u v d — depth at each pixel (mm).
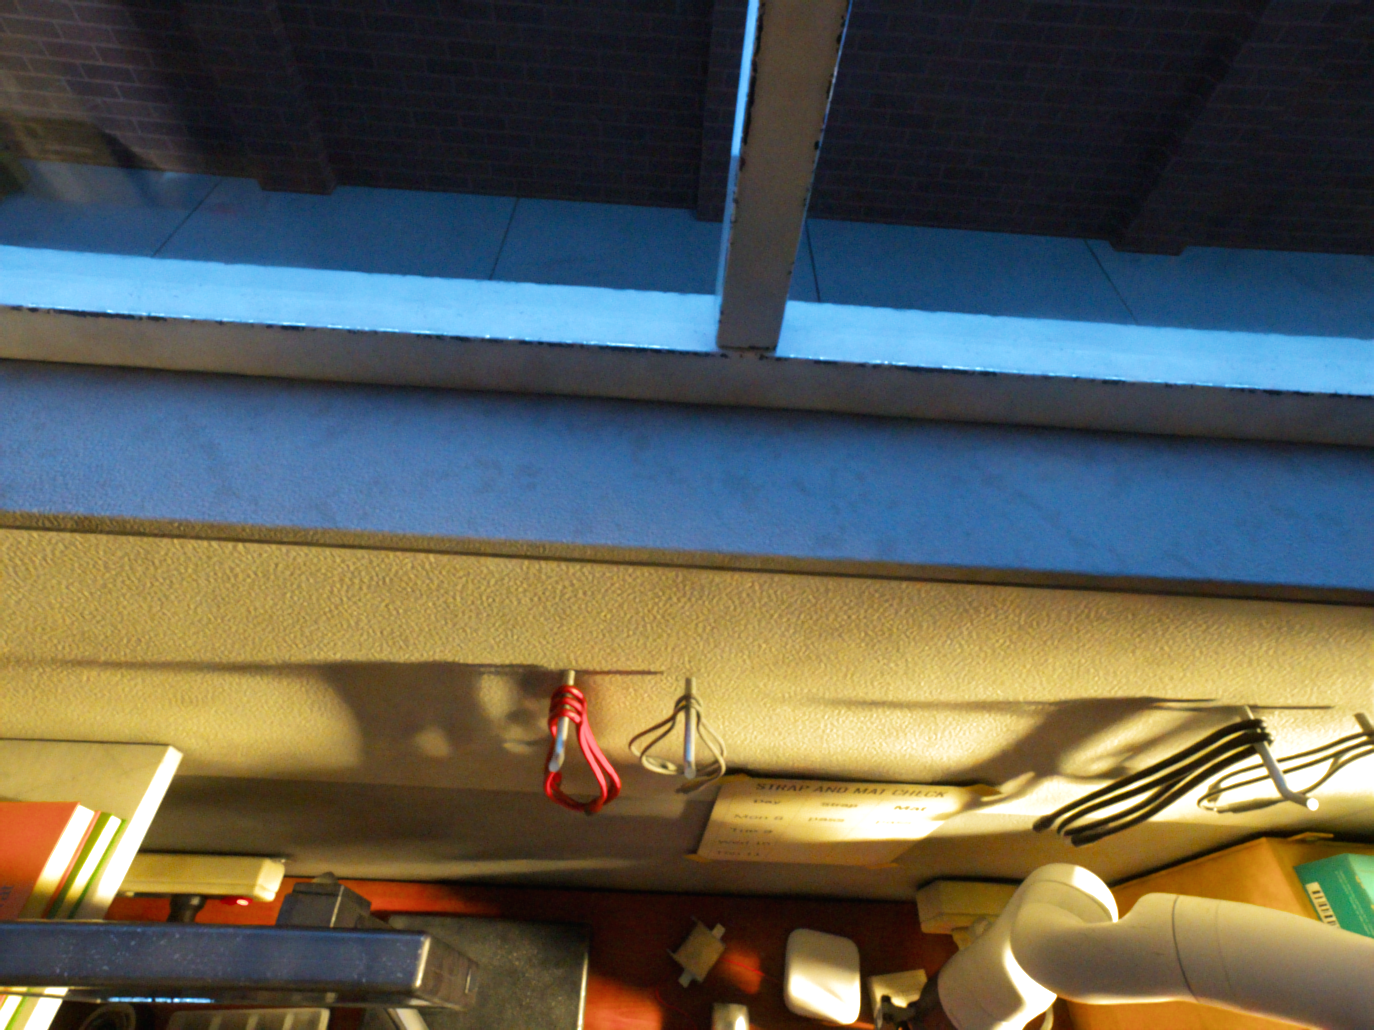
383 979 348
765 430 362
